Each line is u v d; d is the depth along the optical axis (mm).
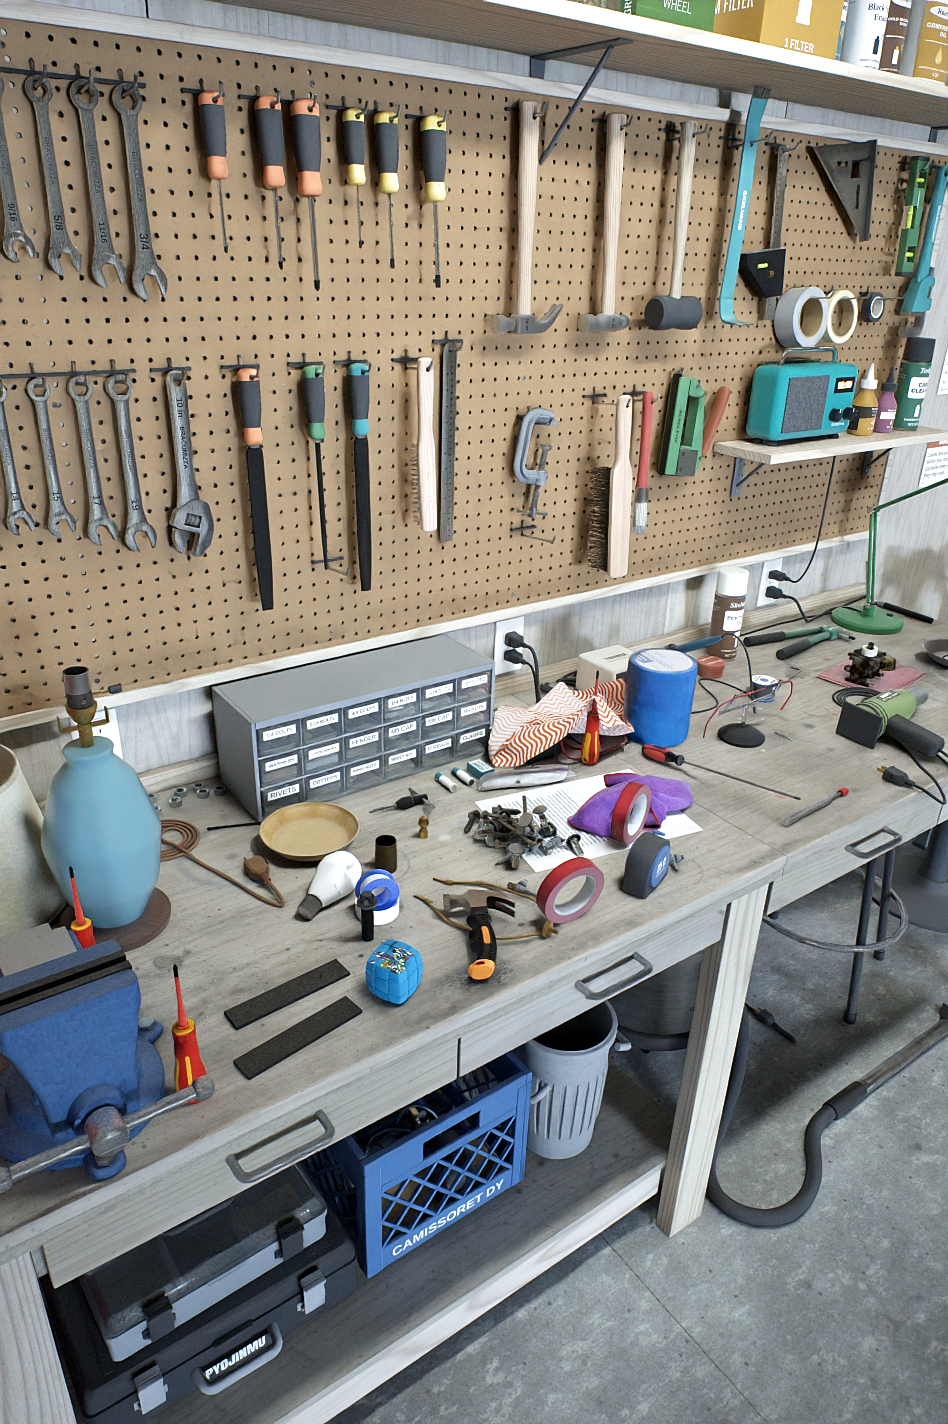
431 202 1435
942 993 2481
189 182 1233
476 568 1756
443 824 1485
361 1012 1112
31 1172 814
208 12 1194
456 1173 1639
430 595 1711
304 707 1451
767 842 1466
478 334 1568
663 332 1798
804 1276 1776
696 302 1714
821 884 1645
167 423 1332
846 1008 2376
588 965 1234
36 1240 876
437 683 1653
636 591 2060
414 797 1525
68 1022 858
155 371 1291
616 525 1766
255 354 1391
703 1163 1798
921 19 1711
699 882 1367
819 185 1891
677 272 1685
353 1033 1085
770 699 1936
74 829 1118
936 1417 1560
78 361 1237
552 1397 1574
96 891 1151
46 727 1418
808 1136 2027
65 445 1272
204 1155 961
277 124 1227
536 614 1913
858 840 1665
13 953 990
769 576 2299
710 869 1396
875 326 2158
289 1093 1005
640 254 1699
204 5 1189
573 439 1769
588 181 1583
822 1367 1628
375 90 1326
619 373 1773
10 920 1181
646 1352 1644
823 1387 1599
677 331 1818
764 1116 2108
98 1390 1289
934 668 2119
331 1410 1446
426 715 1655
